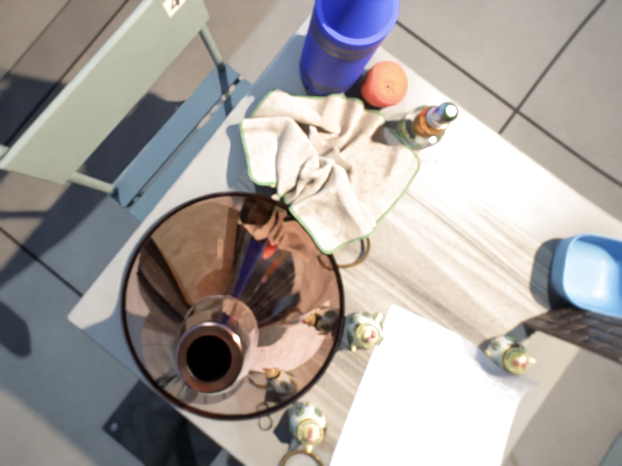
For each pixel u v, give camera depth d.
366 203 0.635
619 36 1.429
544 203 0.641
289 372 0.551
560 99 1.411
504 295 0.628
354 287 0.628
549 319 0.596
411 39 1.428
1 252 1.363
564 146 1.402
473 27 1.432
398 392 0.616
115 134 1.396
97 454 1.313
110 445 1.315
